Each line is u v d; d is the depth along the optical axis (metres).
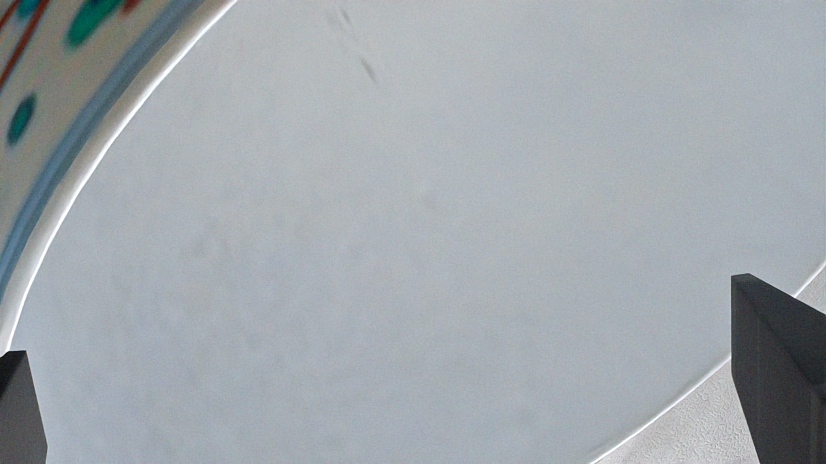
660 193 0.278
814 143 0.268
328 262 0.276
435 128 0.279
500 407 0.277
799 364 0.165
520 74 0.278
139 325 0.258
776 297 0.177
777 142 0.270
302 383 0.271
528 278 0.281
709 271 0.276
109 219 0.256
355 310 0.277
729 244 0.275
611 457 0.435
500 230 0.281
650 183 0.278
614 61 0.276
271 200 0.272
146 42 0.177
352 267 0.277
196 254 0.266
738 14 0.268
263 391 0.268
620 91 0.277
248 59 0.264
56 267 0.247
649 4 0.272
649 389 0.276
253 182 0.271
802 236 0.270
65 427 0.240
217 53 0.261
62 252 0.248
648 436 0.437
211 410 0.262
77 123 0.180
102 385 0.250
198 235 0.266
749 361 0.180
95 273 0.254
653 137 0.277
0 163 0.189
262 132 0.270
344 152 0.276
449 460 0.273
